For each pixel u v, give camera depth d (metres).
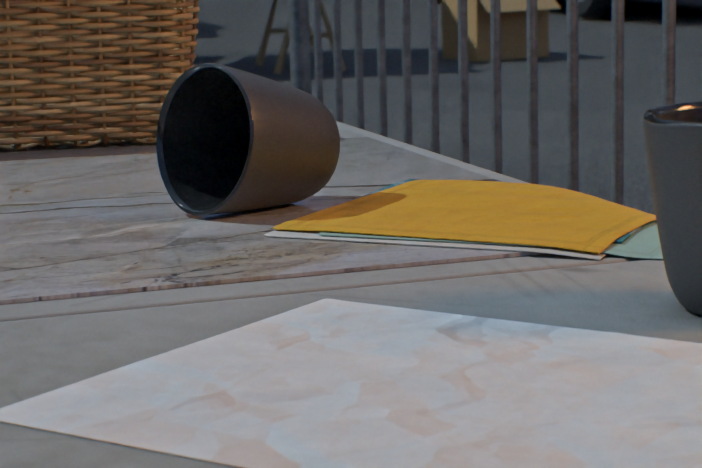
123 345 0.711
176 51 1.344
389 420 0.591
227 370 0.664
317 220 0.964
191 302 0.793
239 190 0.976
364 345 0.697
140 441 0.575
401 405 0.609
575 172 2.023
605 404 0.603
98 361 0.685
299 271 0.842
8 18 1.312
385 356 0.678
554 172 6.257
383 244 0.906
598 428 0.575
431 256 0.870
